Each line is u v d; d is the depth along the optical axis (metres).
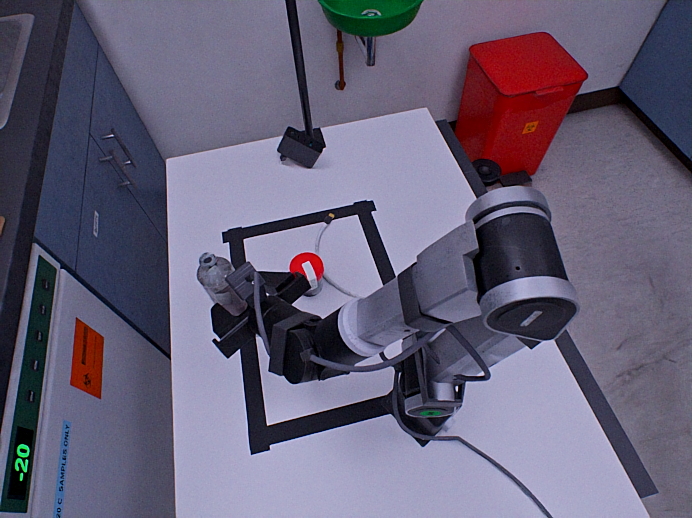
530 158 1.760
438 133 0.973
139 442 0.910
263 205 0.876
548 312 0.278
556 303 0.269
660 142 1.952
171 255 0.817
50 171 0.825
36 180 0.726
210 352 0.709
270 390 0.671
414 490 0.590
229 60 1.432
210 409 0.659
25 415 0.595
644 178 1.839
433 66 1.664
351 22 1.084
